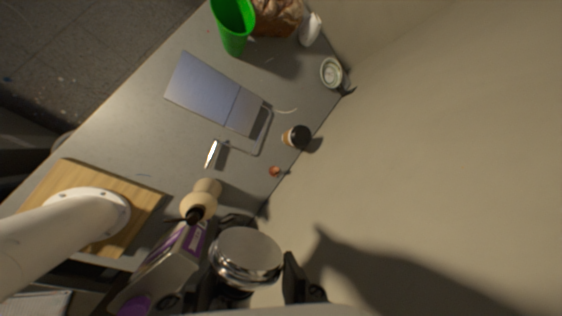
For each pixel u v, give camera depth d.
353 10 0.473
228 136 0.375
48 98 0.775
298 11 0.310
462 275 0.109
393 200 0.178
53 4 0.733
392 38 0.471
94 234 0.239
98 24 0.805
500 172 0.127
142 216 0.312
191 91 0.307
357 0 0.447
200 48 0.320
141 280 0.204
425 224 0.143
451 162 0.157
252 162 0.413
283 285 0.103
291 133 0.344
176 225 0.339
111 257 0.302
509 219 0.109
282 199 0.388
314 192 0.304
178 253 0.219
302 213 0.291
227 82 0.332
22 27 0.707
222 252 0.089
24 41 0.716
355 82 0.504
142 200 0.308
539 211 0.102
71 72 0.793
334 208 0.239
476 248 0.112
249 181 0.418
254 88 0.382
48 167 0.258
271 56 0.387
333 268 0.182
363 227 0.185
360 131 0.313
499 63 0.183
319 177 0.323
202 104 0.319
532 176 0.113
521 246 0.099
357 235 0.185
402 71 0.332
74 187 0.263
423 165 0.177
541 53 0.156
